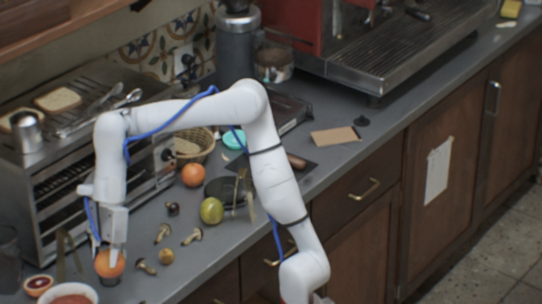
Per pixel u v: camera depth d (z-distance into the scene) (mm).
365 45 3426
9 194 2546
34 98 2697
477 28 3755
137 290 2565
